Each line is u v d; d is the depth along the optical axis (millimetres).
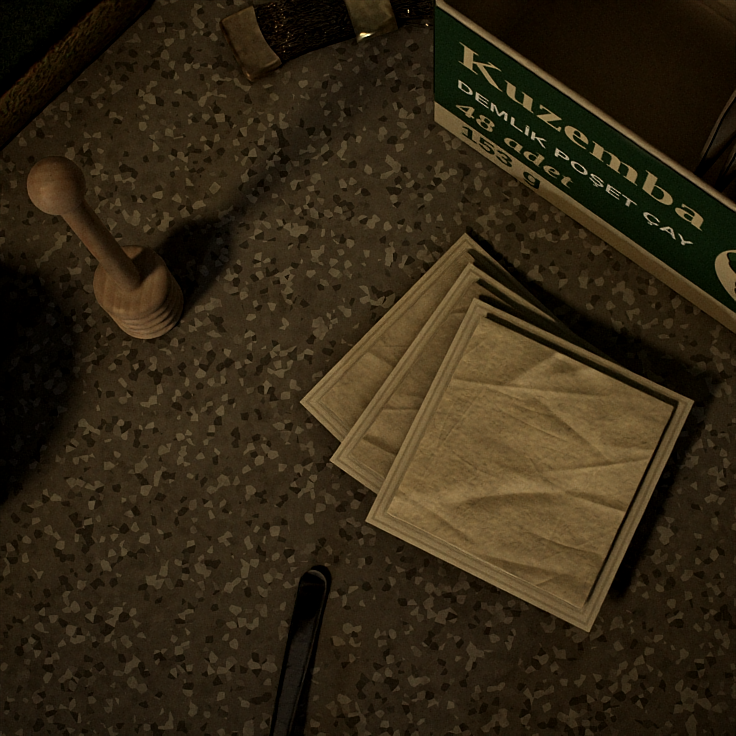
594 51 420
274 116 422
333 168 418
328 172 418
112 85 427
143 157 422
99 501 402
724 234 348
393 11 424
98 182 421
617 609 390
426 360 393
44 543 400
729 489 395
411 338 401
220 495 401
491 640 389
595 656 387
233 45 424
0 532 401
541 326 396
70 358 410
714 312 399
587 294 407
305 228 415
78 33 409
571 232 411
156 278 387
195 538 399
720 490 395
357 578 394
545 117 361
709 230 352
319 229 415
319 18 424
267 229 416
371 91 423
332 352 407
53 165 305
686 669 386
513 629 390
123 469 403
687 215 353
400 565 395
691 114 415
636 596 390
